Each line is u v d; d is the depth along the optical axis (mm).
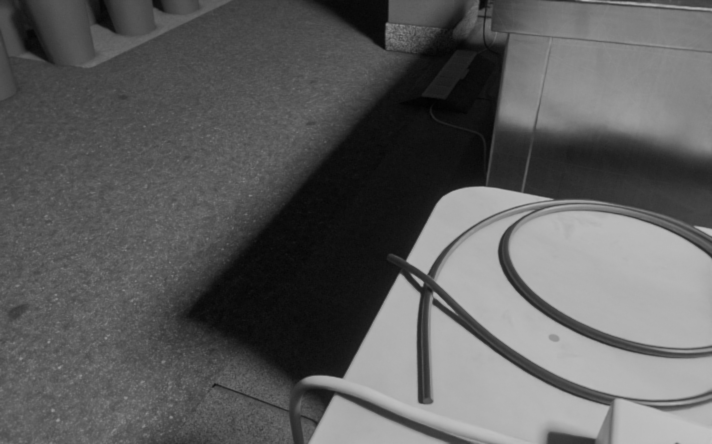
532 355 320
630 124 453
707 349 312
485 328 330
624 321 339
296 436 360
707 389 298
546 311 344
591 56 436
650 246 395
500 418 288
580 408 291
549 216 428
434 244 405
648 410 248
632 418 245
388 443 279
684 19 386
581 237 406
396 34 2436
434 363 318
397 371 315
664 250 391
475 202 446
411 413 280
